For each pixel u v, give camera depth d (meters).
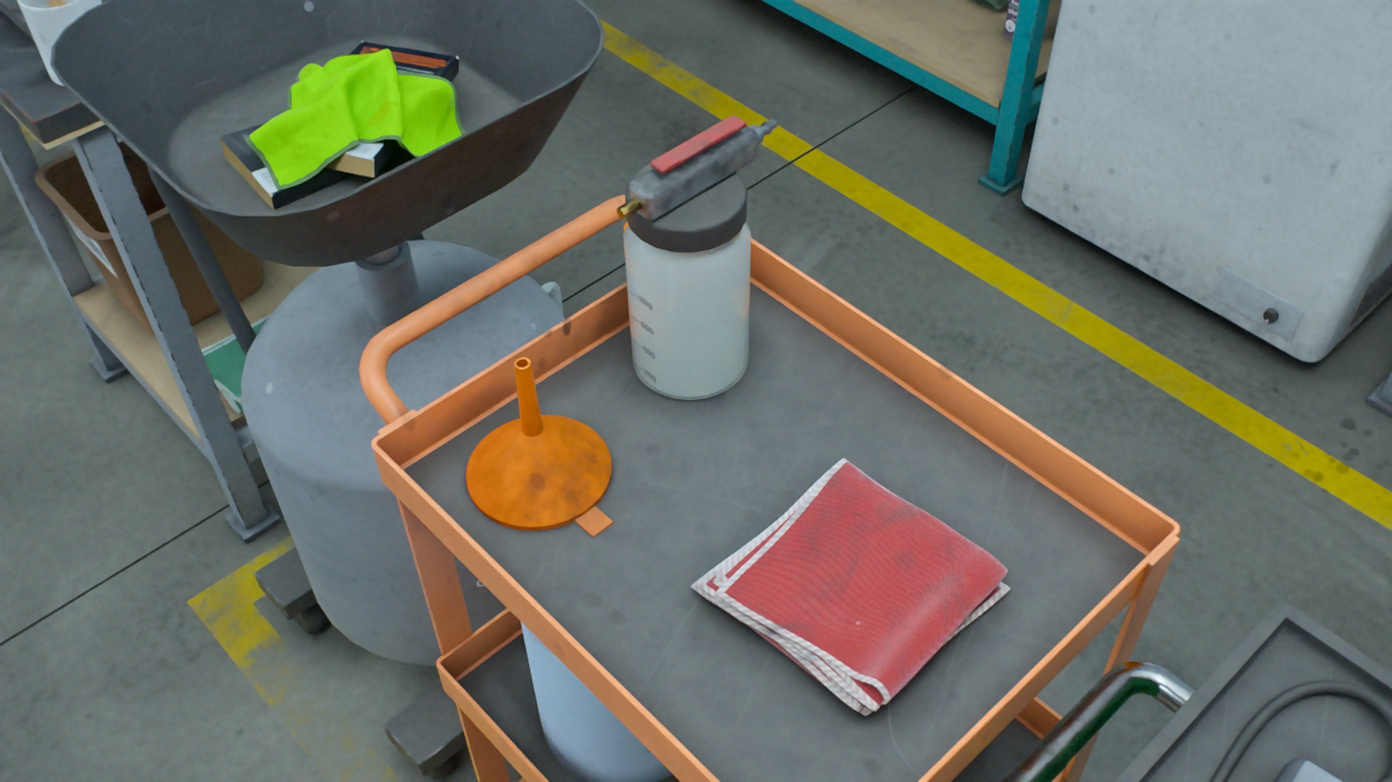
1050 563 1.030
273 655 1.901
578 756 1.236
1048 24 2.674
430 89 1.283
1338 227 2.039
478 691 1.335
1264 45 1.975
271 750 1.799
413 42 1.422
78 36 1.247
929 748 0.924
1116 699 0.998
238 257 2.078
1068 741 0.972
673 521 1.063
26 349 2.338
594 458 1.086
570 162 2.691
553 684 1.159
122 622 1.944
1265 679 0.942
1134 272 2.441
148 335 2.086
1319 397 2.221
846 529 1.022
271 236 1.095
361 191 1.069
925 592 0.980
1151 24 2.102
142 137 1.269
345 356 1.428
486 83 1.369
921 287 2.420
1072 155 2.362
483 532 1.058
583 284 2.437
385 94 1.255
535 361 1.158
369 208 1.102
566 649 0.951
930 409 1.143
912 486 1.085
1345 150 1.964
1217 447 2.148
